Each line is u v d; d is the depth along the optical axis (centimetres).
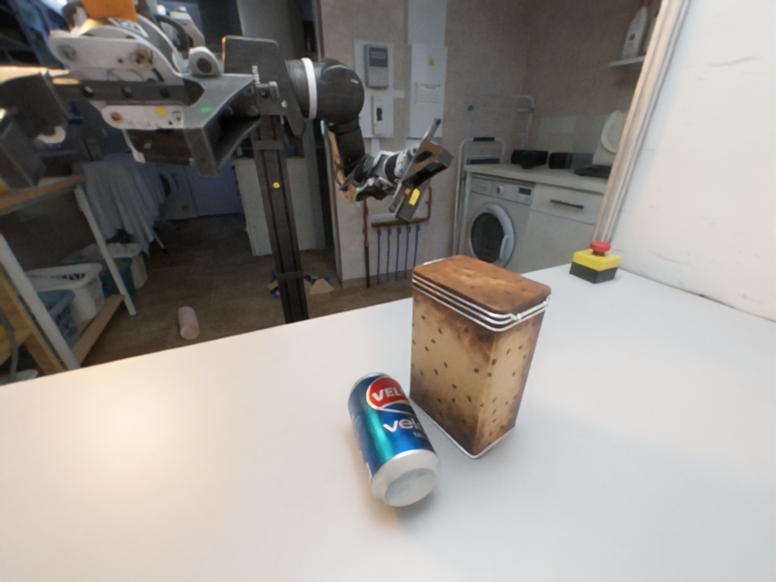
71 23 24.7
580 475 30.9
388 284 261.4
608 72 185.9
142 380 42.7
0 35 176.6
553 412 37.9
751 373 44.3
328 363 45.9
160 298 238.0
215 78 19.6
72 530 26.5
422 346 33.9
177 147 39.0
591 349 49.1
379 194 69.9
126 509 28.0
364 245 238.4
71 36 17.8
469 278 29.4
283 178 67.6
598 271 69.0
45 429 35.6
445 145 236.4
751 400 39.8
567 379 43.1
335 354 47.8
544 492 29.5
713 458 32.6
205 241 363.9
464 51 213.0
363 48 185.1
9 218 189.4
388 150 220.9
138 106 20.9
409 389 39.1
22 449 33.3
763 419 37.1
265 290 250.7
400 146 223.1
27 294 122.8
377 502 28.6
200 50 18.9
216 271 284.9
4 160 13.5
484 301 25.4
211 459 32.3
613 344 50.3
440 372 32.5
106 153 351.4
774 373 44.3
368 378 33.8
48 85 17.7
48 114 17.8
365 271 255.0
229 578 23.7
